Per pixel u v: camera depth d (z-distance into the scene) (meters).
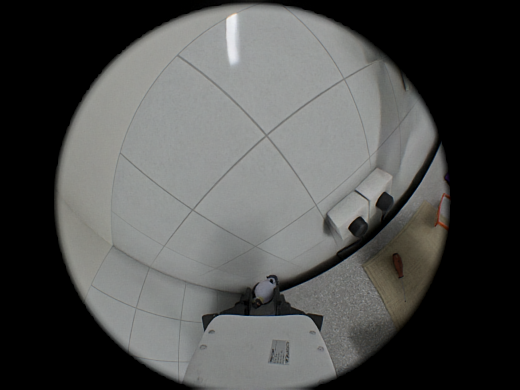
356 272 0.243
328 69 0.076
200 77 0.078
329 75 0.081
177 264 0.265
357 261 0.261
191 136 0.114
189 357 0.132
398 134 0.121
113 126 0.076
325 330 0.184
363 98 0.093
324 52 0.061
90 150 0.075
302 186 0.171
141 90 0.066
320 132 0.126
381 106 0.095
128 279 0.192
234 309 0.100
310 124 0.120
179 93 0.083
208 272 0.300
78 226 0.116
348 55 0.056
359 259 0.259
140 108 0.078
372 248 0.244
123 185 0.125
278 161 0.145
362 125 0.119
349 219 0.170
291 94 0.099
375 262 0.212
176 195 0.152
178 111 0.094
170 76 0.068
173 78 0.071
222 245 0.227
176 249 0.224
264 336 0.054
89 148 0.072
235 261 0.271
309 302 0.283
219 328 0.062
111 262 0.174
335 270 0.297
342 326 0.162
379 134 0.126
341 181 0.175
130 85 0.056
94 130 0.063
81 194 0.102
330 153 0.144
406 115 0.091
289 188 0.170
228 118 0.109
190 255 0.241
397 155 0.152
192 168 0.135
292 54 0.068
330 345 0.137
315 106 0.107
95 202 0.124
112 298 0.115
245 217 0.191
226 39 0.053
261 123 0.117
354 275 0.242
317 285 0.307
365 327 0.115
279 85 0.092
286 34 0.050
